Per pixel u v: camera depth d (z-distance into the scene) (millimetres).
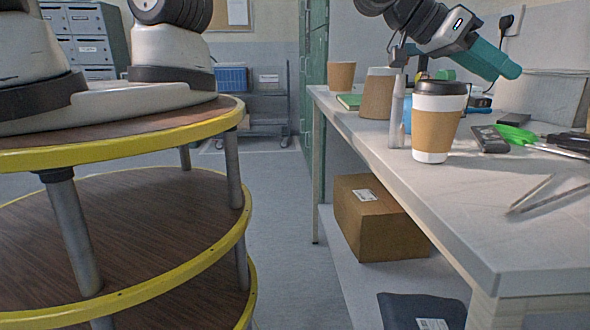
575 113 581
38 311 421
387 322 856
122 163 2970
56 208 392
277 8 3368
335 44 1474
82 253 420
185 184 806
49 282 471
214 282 789
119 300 441
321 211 1524
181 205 696
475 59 557
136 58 582
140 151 399
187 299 737
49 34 415
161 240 568
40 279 478
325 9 1421
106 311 437
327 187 1741
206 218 639
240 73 3089
